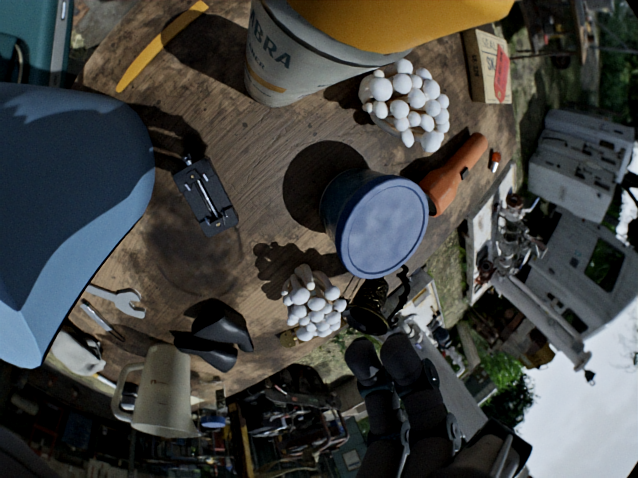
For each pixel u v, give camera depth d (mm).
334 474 3624
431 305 1791
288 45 50
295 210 251
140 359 317
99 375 308
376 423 59
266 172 219
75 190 67
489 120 251
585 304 1007
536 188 1664
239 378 421
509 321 2600
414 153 251
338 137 219
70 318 225
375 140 230
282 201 241
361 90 171
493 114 246
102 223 98
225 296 287
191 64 141
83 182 73
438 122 154
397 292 1614
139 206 165
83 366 218
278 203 241
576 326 1473
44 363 1194
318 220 265
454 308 2770
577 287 1215
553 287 1650
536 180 1598
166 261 236
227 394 461
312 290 232
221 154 197
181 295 267
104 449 1898
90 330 250
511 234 1416
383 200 179
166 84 143
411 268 372
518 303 1716
